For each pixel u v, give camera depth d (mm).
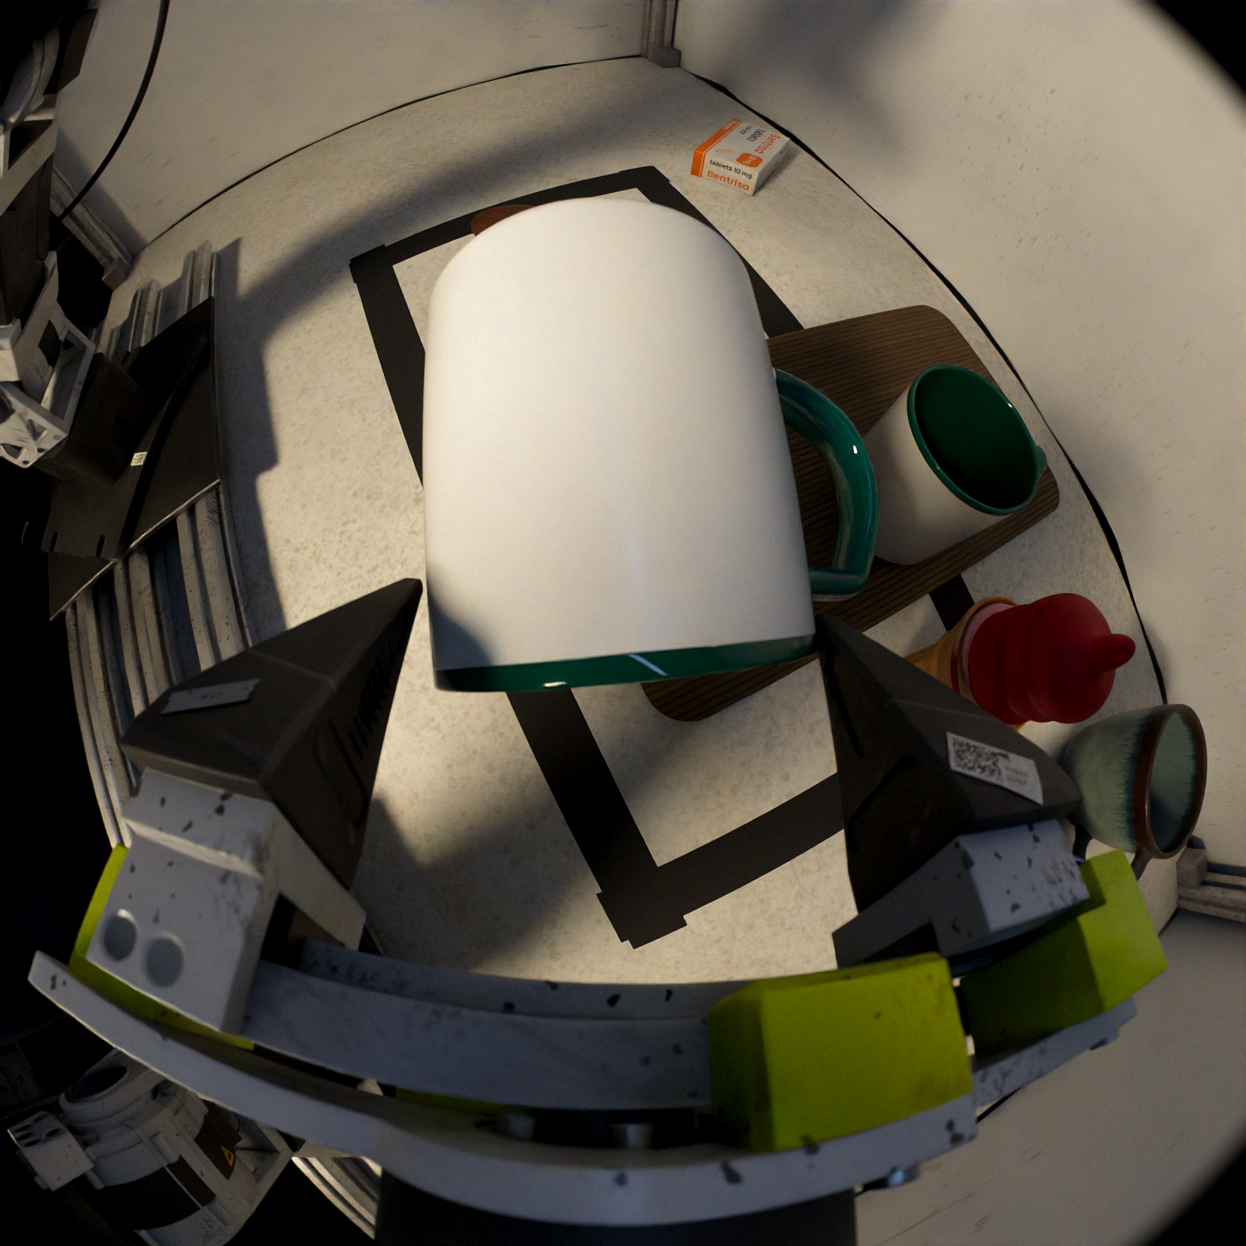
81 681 225
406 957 234
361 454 285
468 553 78
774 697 265
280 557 273
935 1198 154
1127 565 286
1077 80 97
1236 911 159
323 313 308
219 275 321
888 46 196
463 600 79
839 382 300
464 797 252
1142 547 267
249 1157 103
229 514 271
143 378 249
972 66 155
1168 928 228
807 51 266
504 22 311
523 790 254
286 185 348
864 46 214
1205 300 122
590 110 369
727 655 72
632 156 349
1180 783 186
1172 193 99
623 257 73
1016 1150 154
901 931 59
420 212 330
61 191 175
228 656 231
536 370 73
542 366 73
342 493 280
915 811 63
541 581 72
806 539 278
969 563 280
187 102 213
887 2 157
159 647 240
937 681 82
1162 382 188
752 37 294
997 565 283
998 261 274
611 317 72
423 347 300
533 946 238
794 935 242
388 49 292
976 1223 110
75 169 175
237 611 254
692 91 386
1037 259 238
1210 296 117
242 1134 110
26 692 975
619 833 251
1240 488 158
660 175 342
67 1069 528
